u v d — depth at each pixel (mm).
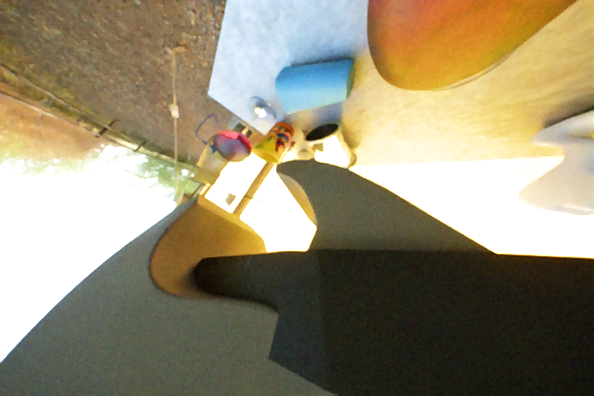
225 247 59
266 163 1281
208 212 63
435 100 171
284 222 913
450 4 65
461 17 67
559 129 147
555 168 137
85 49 1135
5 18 1081
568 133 142
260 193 1433
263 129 383
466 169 450
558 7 63
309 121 287
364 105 210
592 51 104
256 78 224
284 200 1062
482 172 421
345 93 164
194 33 727
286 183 59
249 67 209
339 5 121
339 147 263
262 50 179
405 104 188
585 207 112
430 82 106
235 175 2744
